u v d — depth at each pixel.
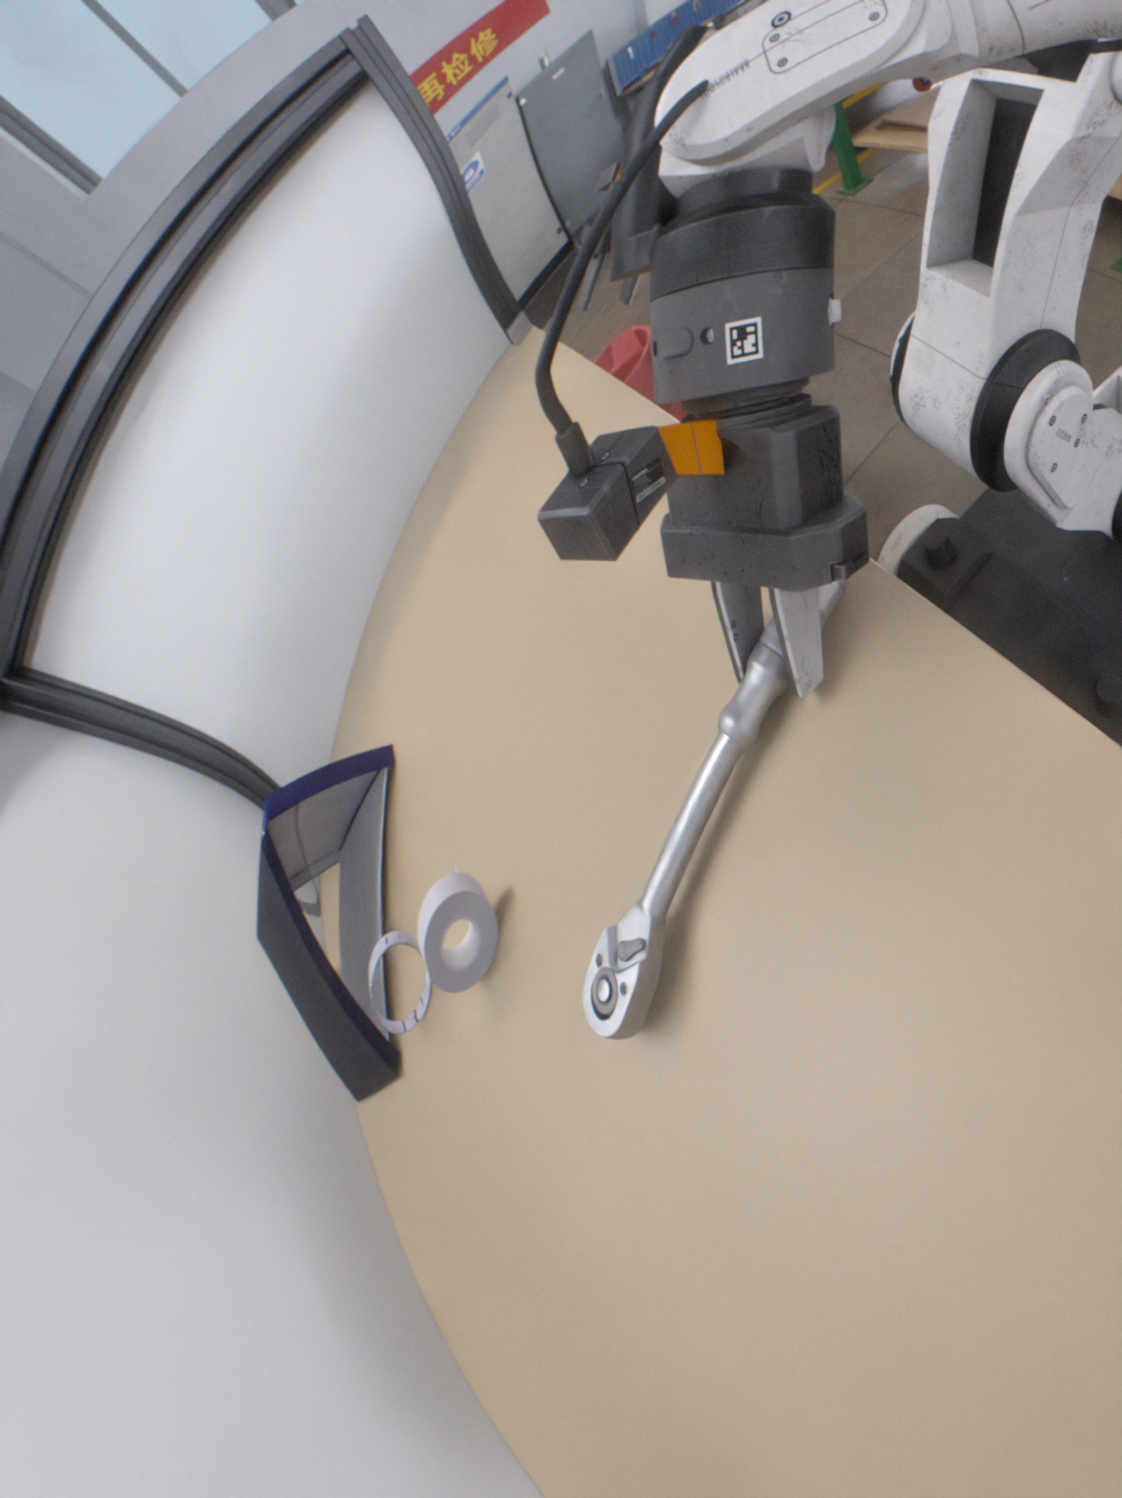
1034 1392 0.239
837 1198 0.258
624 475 0.155
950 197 0.387
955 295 0.423
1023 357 0.454
